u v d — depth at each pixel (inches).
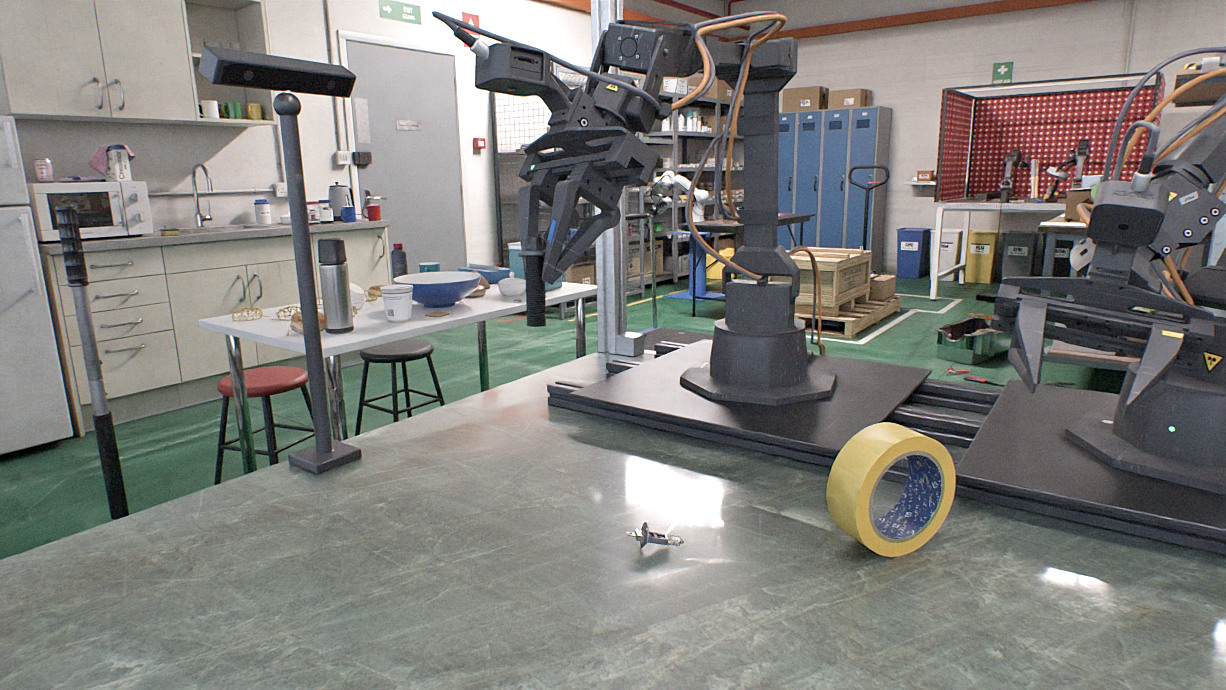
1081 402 35.21
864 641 19.96
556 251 21.63
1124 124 243.54
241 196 172.05
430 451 34.34
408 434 36.66
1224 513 23.81
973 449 29.64
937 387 39.21
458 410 40.26
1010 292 24.40
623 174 21.49
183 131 160.18
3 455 123.88
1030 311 22.93
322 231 164.43
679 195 306.75
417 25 206.18
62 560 24.99
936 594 22.08
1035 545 24.81
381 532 26.60
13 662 19.69
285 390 102.15
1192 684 18.03
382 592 22.75
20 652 20.10
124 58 138.65
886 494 28.92
